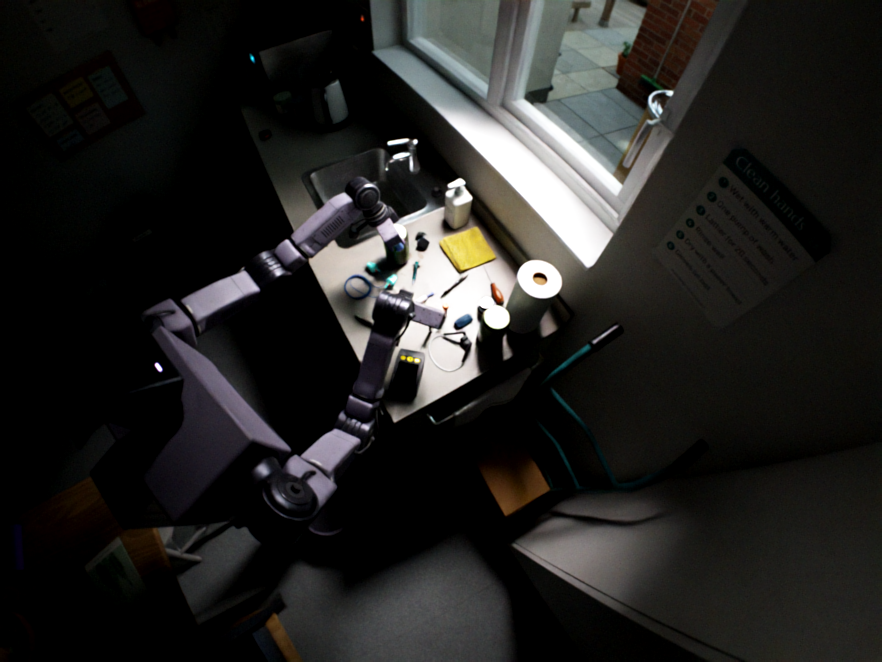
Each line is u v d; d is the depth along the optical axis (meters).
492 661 1.391
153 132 1.703
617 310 0.904
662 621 0.426
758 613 0.310
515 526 1.677
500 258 1.227
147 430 0.448
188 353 0.589
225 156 2.135
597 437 1.310
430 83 1.229
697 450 0.738
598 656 0.942
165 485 0.458
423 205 1.360
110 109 1.427
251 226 2.360
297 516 0.502
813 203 0.379
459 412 1.103
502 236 1.216
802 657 0.211
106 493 0.470
